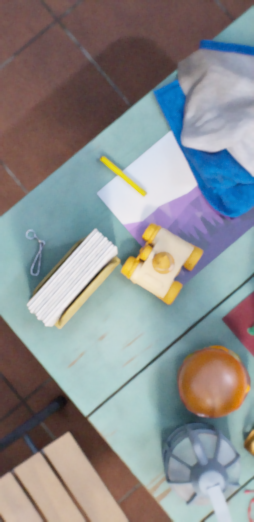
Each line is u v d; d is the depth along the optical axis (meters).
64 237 1.684
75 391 1.668
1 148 2.439
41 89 2.447
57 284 1.563
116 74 2.450
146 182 1.689
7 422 2.400
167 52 2.453
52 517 1.939
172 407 1.667
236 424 1.665
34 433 2.398
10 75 2.449
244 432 1.664
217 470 1.367
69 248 1.683
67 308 1.654
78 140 2.440
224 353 1.609
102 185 1.690
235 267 1.681
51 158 2.438
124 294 1.678
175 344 1.673
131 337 1.674
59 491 1.941
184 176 1.689
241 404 1.634
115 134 1.695
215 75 1.657
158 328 1.674
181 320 1.675
